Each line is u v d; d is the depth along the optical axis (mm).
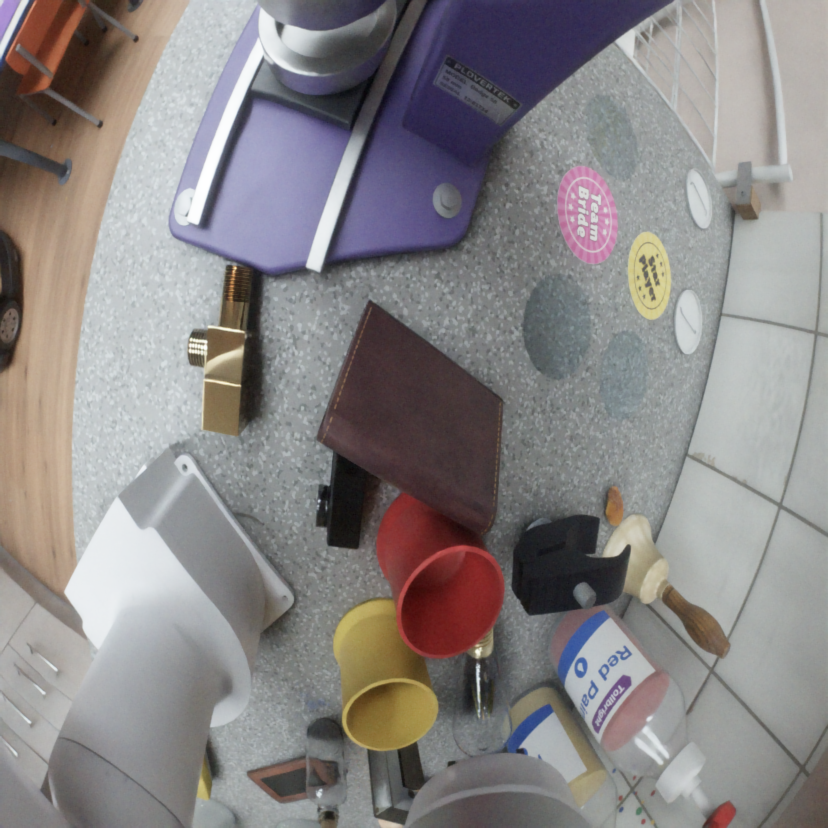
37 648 641
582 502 312
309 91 155
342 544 216
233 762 284
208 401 191
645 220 270
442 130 179
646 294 284
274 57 133
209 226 179
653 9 54
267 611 251
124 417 198
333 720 298
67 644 788
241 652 178
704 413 328
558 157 239
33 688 512
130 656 117
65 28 295
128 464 205
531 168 236
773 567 205
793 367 217
